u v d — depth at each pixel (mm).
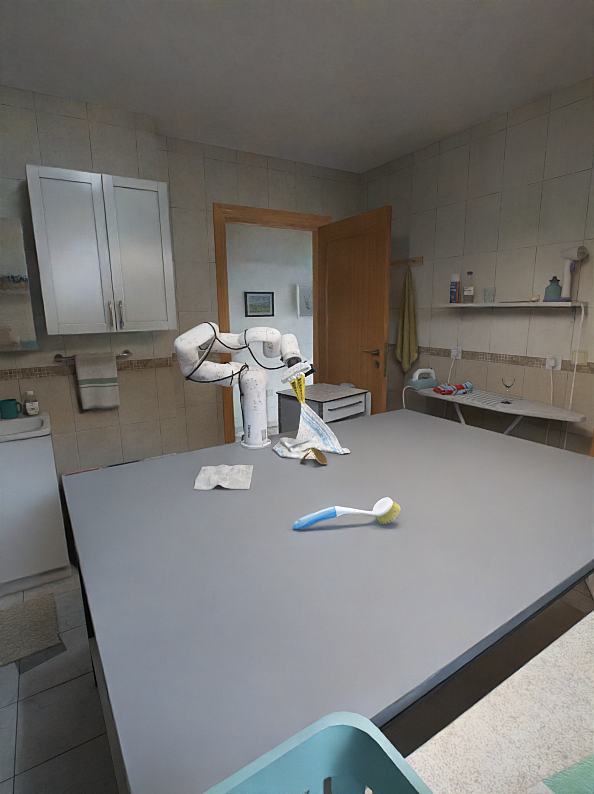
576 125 2141
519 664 1393
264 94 2207
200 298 3026
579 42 1785
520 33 1724
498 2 1544
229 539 1025
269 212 3174
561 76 2056
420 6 1564
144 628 741
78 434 2519
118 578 880
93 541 1023
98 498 1258
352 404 2625
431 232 3006
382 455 1589
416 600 802
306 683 627
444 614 764
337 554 957
